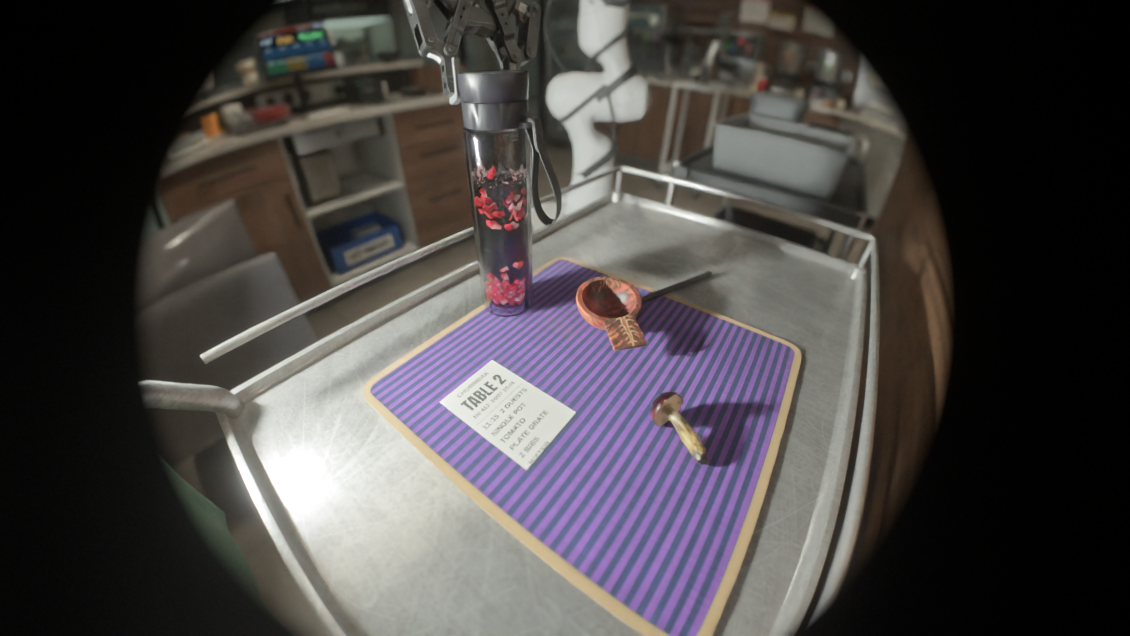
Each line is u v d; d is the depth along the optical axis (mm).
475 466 290
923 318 529
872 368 278
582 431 318
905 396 486
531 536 247
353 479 280
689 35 3442
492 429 317
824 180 794
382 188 1860
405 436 312
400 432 315
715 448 302
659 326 433
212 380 832
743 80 3196
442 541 246
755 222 1301
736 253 590
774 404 338
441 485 280
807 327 436
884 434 504
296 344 991
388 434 316
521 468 290
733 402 341
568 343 409
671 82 3264
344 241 2135
